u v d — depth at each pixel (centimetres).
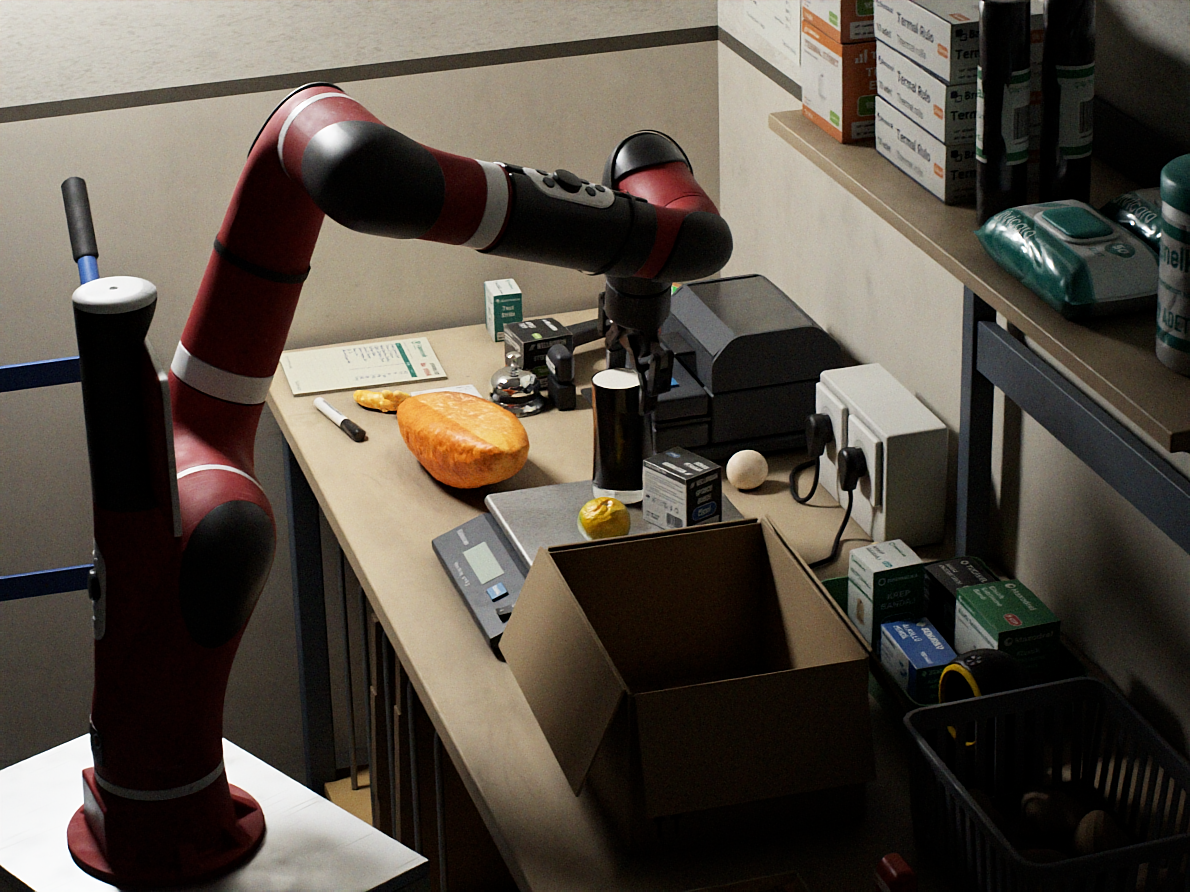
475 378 373.5
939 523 317.6
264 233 283.3
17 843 285.4
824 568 314.9
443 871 343.0
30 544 390.0
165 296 382.2
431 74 380.3
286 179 281.6
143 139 373.9
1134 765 269.4
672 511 310.7
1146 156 262.0
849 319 351.8
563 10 381.6
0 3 363.0
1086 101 251.2
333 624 405.5
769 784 255.8
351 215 267.7
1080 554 291.5
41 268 376.7
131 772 276.1
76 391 383.9
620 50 385.5
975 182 261.9
